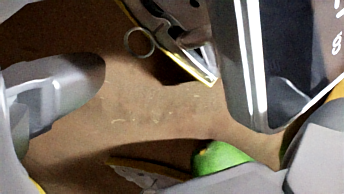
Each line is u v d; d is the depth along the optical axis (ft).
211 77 0.840
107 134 1.314
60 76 0.498
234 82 0.376
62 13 0.907
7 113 0.197
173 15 0.753
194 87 0.943
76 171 1.709
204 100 0.969
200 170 1.014
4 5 0.325
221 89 0.912
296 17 0.349
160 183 1.406
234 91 0.388
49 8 0.910
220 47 0.351
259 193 0.242
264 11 0.313
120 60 0.966
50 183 1.990
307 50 0.393
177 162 1.287
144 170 1.345
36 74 0.477
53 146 1.578
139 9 0.762
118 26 0.871
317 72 0.434
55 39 0.997
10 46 1.102
